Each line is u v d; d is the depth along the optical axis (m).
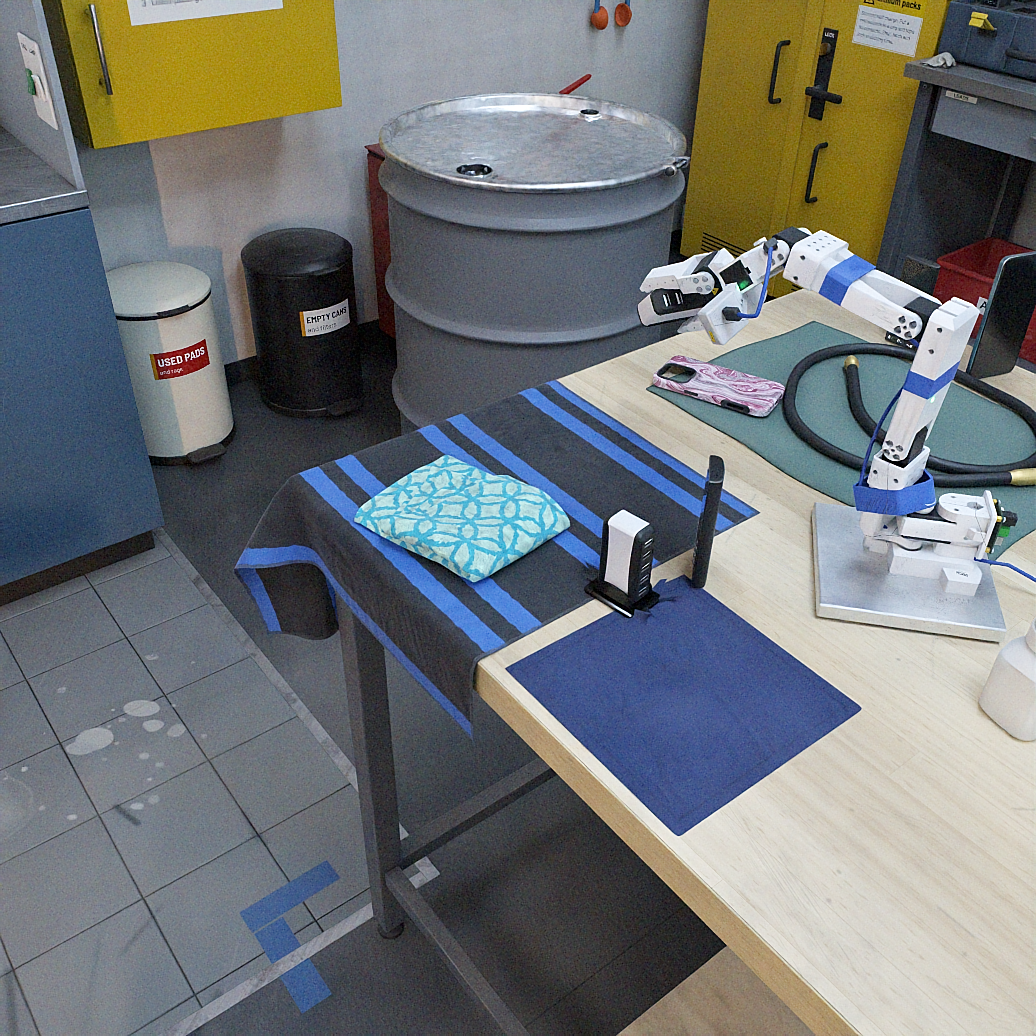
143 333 2.430
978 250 3.004
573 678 0.889
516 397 1.265
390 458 1.154
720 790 0.797
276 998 1.538
